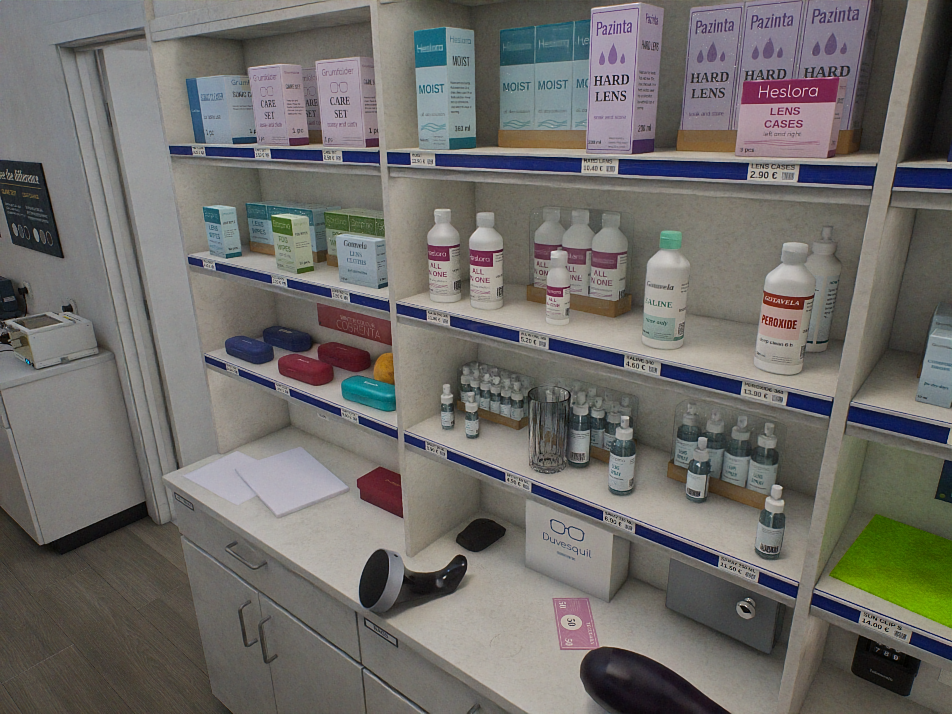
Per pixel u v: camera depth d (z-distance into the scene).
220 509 1.690
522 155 1.003
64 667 2.371
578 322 1.130
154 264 2.862
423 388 1.401
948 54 0.840
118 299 2.821
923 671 1.085
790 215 1.020
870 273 0.754
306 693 1.670
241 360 1.796
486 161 1.053
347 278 1.418
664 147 1.095
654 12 0.893
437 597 1.368
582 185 0.961
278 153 1.387
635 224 1.187
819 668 1.178
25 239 3.263
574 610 1.324
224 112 1.538
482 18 1.269
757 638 1.184
